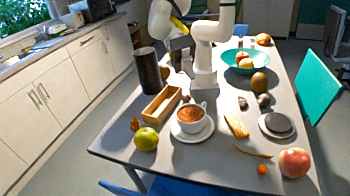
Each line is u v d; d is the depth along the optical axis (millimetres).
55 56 1409
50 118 1420
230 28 560
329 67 2009
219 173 435
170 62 1031
